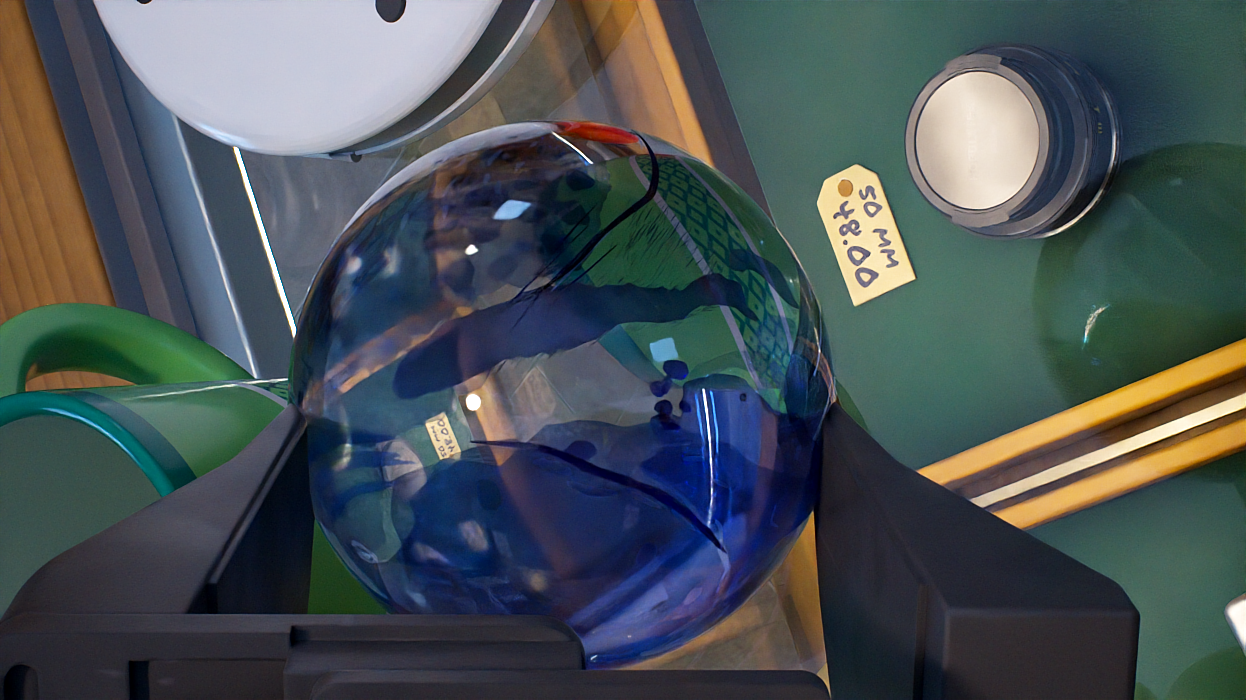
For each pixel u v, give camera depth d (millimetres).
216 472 270
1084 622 231
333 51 459
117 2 498
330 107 461
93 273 548
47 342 453
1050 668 233
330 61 460
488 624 225
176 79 488
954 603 232
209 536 248
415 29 446
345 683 211
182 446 384
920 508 261
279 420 291
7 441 413
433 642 224
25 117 560
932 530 254
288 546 279
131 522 252
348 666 218
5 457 418
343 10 457
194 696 225
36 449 422
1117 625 232
